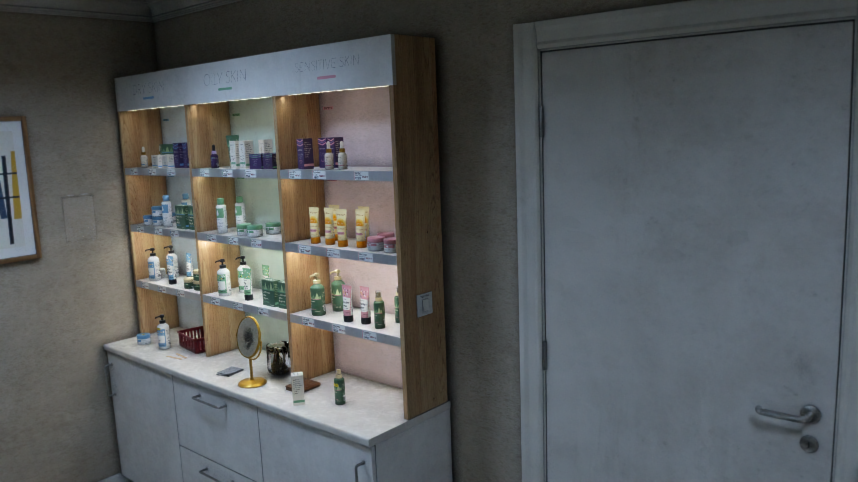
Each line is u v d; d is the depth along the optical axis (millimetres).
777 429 1998
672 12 2011
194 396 3135
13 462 3406
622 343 2275
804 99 1838
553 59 2292
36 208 3412
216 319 3440
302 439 2712
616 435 2334
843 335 1853
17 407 3406
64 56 3457
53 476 3555
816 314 1891
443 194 2669
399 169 2471
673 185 2097
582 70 2232
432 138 2588
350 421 2604
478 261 2607
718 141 1995
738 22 1905
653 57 2081
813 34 1802
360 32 2826
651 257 2172
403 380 2584
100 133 3619
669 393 2195
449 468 2801
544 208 2392
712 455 2132
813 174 1849
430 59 2549
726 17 1924
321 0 2942
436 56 2599
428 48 2537
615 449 2344
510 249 2508
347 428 2543
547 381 2480
